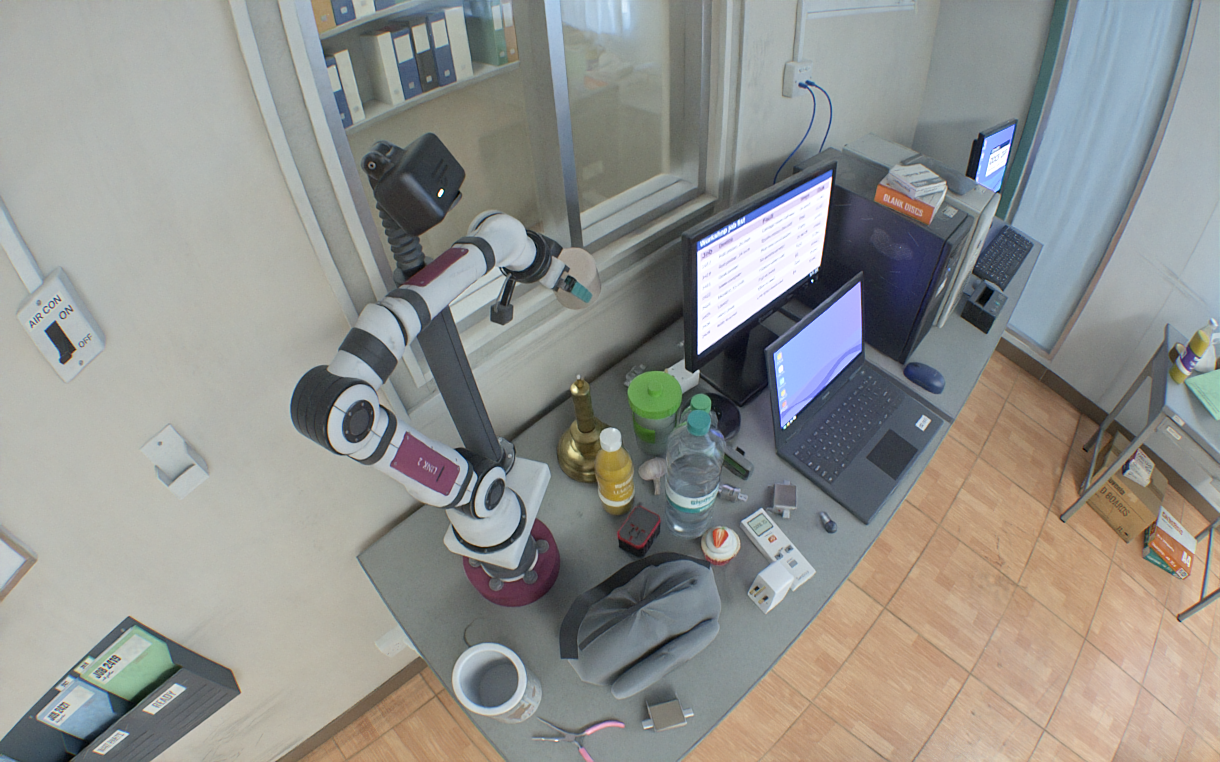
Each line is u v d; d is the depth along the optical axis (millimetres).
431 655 836
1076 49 1236
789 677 1445
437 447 606
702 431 764
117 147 355
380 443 495
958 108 1773
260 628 891
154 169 408
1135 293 1529
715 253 885
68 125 288
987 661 1381
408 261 557
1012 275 1451
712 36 945
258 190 532
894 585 1605
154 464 571
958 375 1206
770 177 1369
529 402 1177
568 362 1199
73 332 381
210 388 609
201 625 759
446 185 496
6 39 158
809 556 941
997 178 1599
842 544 951
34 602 426
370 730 1332
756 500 1023
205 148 447
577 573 941
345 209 624
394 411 885
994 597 1524
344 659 1165
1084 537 1607
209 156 457
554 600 908
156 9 300
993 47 1483
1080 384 1955
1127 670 1214
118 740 576
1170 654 1187
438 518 1015
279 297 633
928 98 1851
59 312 356
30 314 322
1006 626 1447
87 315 401
